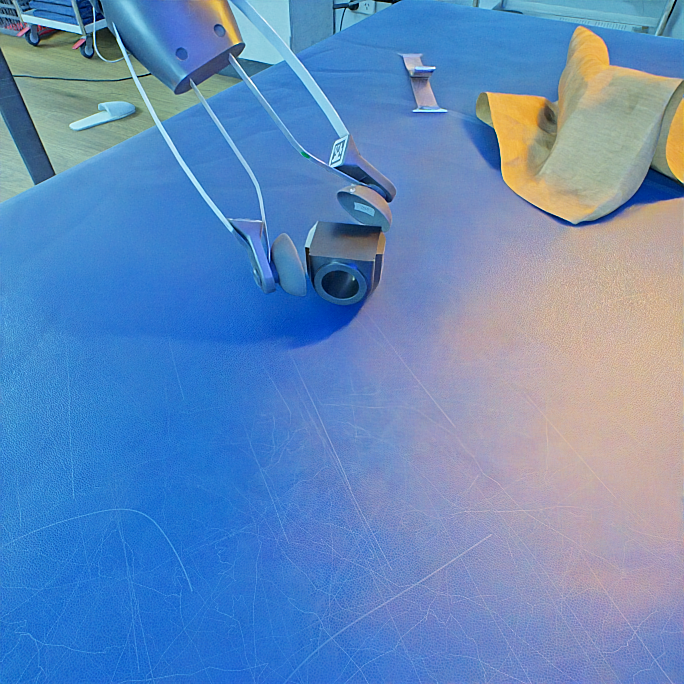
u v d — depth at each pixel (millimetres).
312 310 336
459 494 248
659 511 243
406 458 262
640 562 227
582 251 378
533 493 249
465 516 241
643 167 391
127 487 251
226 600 216
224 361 306
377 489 250
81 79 2364
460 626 209
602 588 220
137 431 273
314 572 223
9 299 344
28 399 287
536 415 280
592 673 199
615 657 202
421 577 222
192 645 205
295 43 2107
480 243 385
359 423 276
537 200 420
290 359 307
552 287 351
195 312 335
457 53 669
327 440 269
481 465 259
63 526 238
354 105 556
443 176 453
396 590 218
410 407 284
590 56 443
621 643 206
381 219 339
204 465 259
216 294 346
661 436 272
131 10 268
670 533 236
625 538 234
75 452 264
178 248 381
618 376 299
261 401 286
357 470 257
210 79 2386
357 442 268
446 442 268
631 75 389
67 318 331
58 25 2517
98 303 341
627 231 396
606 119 401
